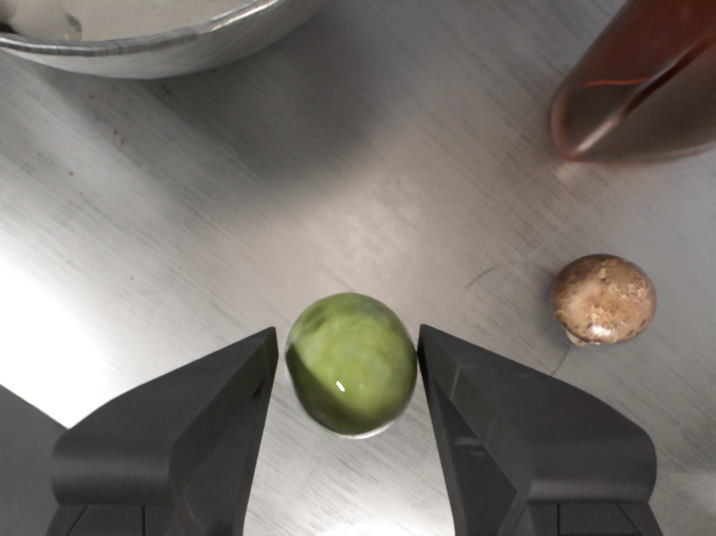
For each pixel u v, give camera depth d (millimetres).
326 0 156
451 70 225
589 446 73
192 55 149
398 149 233
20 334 254
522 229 243
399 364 122
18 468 1186
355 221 241
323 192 238
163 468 74
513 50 223
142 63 149
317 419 130
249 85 226
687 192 239
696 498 281
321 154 234
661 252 246
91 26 162
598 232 244
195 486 114
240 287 249
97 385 261
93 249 244
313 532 285
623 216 242
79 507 77
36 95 226
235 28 139
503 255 246
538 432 76
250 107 228
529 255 246
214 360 109
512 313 254
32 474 1190
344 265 247
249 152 233
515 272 248
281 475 275
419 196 239
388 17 219
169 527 75
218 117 229
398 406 124
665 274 249
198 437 85
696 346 259
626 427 75
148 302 250
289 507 280
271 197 238
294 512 281
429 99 228
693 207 241
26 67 223
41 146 231
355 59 224
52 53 132
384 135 232
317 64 224
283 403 265
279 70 224
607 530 72
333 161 234
